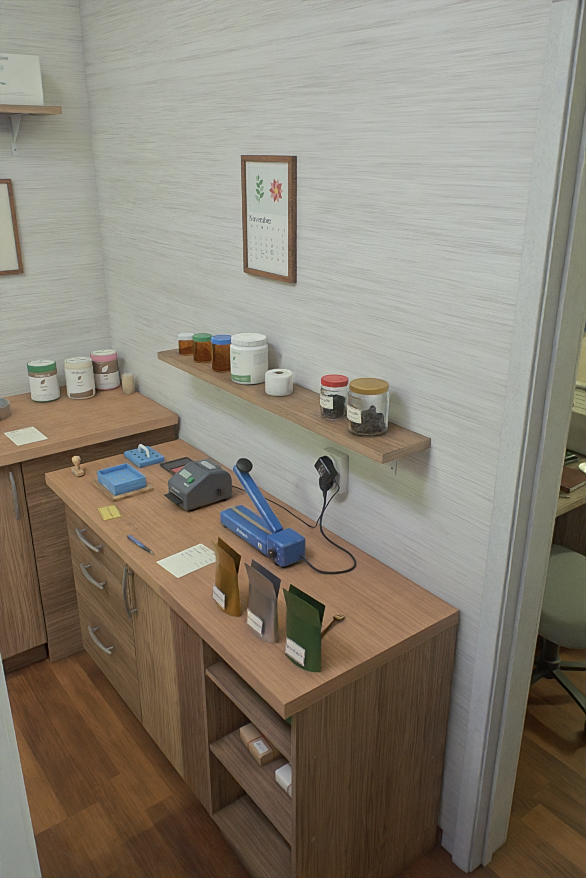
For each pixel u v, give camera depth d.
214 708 1.885
